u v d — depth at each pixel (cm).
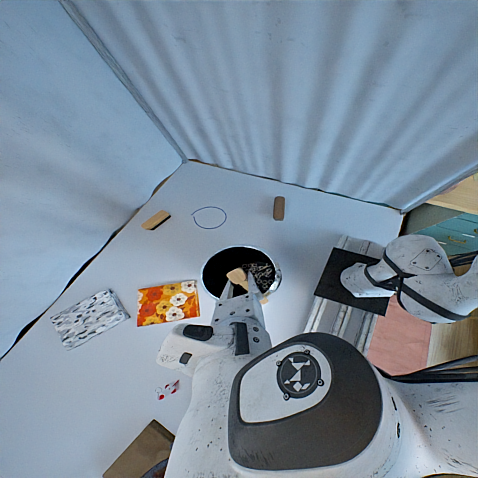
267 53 43.8
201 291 74.0
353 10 33.0
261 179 95.5
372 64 40.1
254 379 12.4
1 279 57.4
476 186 93.6
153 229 84.2
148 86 63.5
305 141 65.8
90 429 58.0
